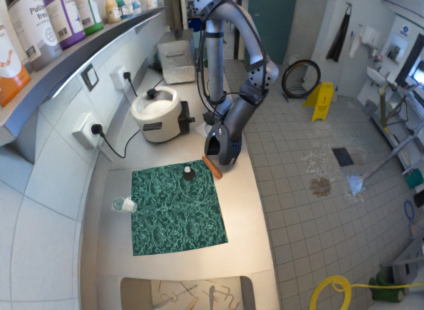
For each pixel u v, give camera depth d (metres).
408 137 0.704
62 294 0.183
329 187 1.440
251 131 1.872
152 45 1.144
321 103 1.802
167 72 0.796
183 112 0.590
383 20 1.000
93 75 0.431
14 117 0.066
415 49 0.785
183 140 0.631
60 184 0.301
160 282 0.529
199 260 0.392
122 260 0.375
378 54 1.515
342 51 1.712
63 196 0.306
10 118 0.061
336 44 1.490
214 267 0.380
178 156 0.588
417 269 0.538
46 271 0.172
